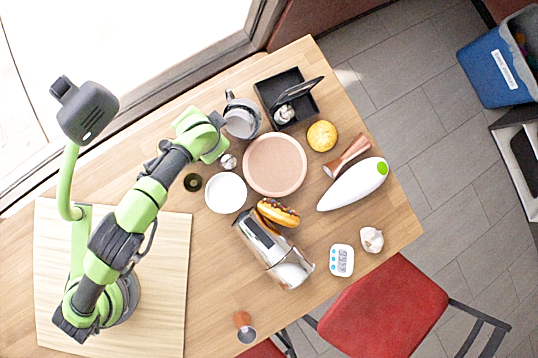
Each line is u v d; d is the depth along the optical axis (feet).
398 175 7.278
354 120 3.576
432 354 7.358
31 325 3.136
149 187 1.879
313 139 3.424
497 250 7.593
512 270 7.655
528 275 7.733
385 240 3.600
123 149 3.299
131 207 1.831
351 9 6.154
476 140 7.543
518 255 7.684
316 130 3.419
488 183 7.570
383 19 7.305
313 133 3.422
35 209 3.145
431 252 7.358
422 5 7.441
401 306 4.596
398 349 4.597
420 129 7.360
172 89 5.635
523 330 7.729
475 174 7.524
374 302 4.548
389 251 3.604
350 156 3.447
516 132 7.306
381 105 7.256
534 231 7.258
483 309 7.537
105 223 1.784
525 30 6.484
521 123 6.325
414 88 7.360
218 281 3.391
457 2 7.576
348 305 4.529
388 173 3.613
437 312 4.692
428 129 7.385
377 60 7.265
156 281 3.286
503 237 7.620
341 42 7.175
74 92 1.803
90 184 3.254
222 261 3.398
